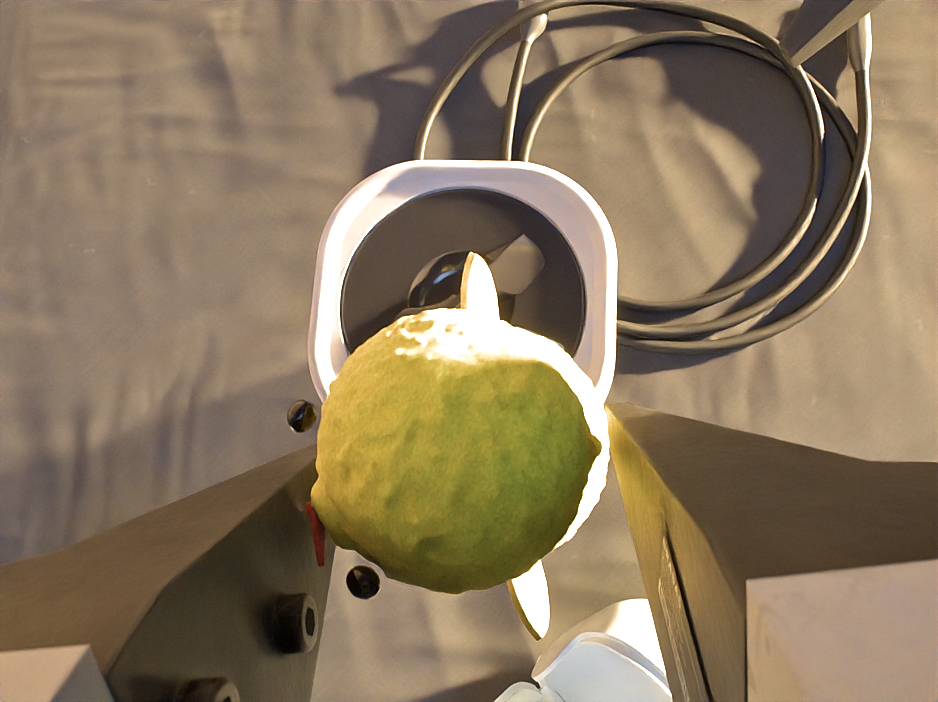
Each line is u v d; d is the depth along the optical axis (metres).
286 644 0.071
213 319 0.321
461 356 0.074
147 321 0.324
